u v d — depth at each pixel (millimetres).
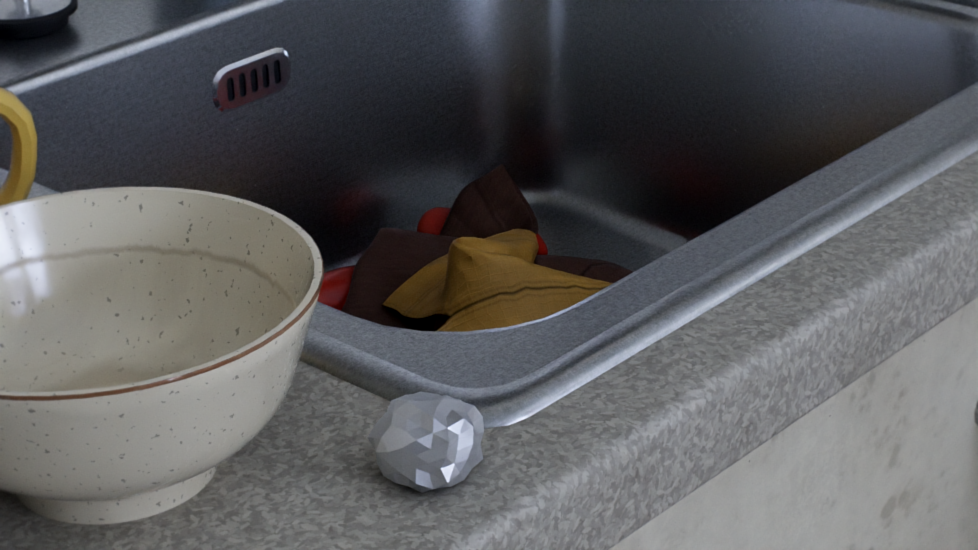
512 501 623
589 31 1155
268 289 658
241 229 666
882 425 826
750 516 766
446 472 618
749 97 1092
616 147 1168
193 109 1031
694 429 680
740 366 696
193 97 1029
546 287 987
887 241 777
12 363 665
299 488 633
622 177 1173
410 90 1146
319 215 1117
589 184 1192
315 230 1118
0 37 999
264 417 607
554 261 1057
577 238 1177
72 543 610
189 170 1039
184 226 676
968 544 922
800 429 776
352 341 712
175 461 586
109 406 560
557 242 1174
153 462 582
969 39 986
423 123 1161
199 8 1033
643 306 729
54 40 996
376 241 1074
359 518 617
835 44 1043
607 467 647
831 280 749
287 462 647
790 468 779
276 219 655
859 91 1042
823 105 1060
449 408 625
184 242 677
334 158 1115
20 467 578
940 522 893
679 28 1109
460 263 988
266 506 625
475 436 627
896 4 1013
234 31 1039
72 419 562
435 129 1170
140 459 579
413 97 1149
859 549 842
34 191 835
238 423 594
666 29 1116
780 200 806
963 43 990
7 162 954
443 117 1172
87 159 989
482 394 674
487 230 1116
